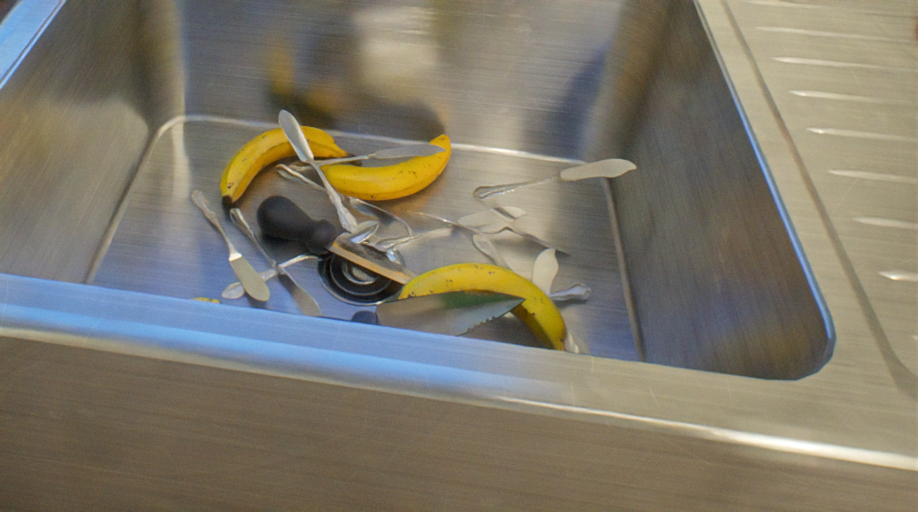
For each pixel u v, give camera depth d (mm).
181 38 987
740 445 424
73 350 463
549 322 768
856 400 443
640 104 890
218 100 1028
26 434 530
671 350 713
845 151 614
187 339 461
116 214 903
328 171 942
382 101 994
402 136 1015
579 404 435
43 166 725
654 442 433
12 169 670
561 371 452
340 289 832
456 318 688
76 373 474
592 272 859
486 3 909
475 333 796
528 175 974
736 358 592
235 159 938
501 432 447
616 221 914
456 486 492
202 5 962
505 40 929
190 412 490
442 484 493
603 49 916
